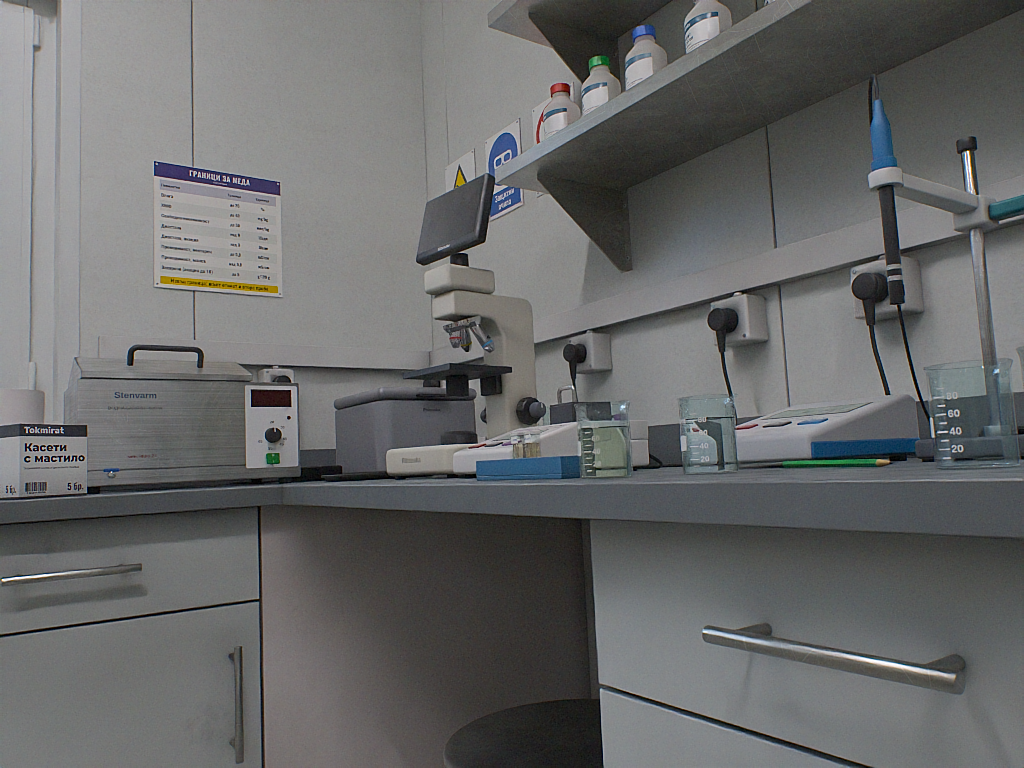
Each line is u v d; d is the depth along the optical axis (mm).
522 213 1829
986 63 996
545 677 1539
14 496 1079
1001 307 976
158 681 1150
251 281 1894
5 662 1048
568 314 1634
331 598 1311
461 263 1307
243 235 1895
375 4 2179
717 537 581
